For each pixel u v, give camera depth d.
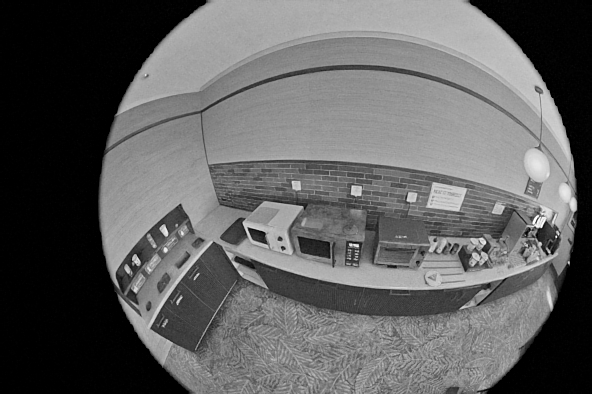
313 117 1.102
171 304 0.545
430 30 0.365
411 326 1.265
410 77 0.773
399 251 0.929
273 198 1.589
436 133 0.945
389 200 1.319
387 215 1.398
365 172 1.243
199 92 1.006
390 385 0.628
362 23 0.492
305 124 1.144
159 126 0.621
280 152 1.314
